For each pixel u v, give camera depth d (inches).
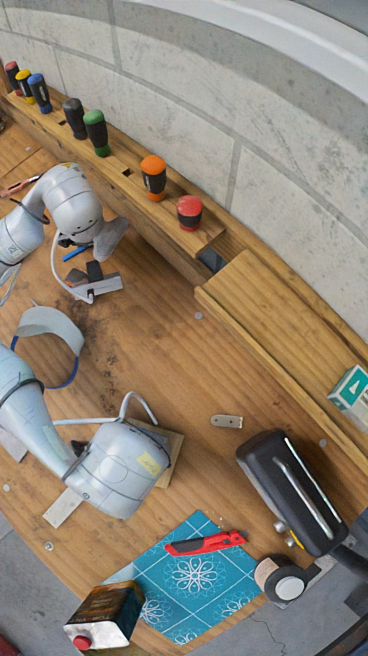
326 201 12.99
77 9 12.63
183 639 22.12
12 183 35.04
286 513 20.57
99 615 17.71
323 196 12.86
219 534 24.77
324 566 52.20
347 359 17.44
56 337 30.01
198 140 16.48
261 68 9.82
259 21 6.09
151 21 10.89
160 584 23.97
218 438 27.73
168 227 19.51
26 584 52.15
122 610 18.62
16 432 15.27
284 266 18.43
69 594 52.11
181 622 22.75
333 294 17.22
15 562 53.58
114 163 20.95
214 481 26.75
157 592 23.72
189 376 29.11
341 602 50.84
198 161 18.06
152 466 14.90
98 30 13.56
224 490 26.53
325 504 20.54
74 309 30.71
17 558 53.90
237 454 25.05
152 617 22.89
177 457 27.31
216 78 11.83
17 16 16.56
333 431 16.04
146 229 29.99
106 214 33.42
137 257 32.06
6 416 15.35
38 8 14.26
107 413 28.26
